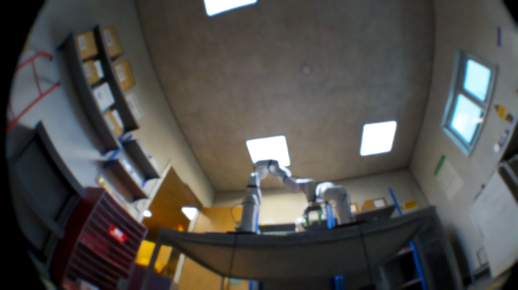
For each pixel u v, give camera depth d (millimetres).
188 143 2714
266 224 2214
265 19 1641
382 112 2255
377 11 1445
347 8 1488
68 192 680
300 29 1697
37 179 375
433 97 1872
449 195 1624
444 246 531
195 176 2803
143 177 1663
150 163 1561
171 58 1882
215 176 3164
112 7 983
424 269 1127
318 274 1406
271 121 2435
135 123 1383
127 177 1275
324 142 2617
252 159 2864
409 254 1520
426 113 2126
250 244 822
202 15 1582
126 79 1253
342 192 1041
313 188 1110
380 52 1754
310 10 1553
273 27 1696
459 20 856
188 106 2315
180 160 2457
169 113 2294
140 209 1489
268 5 1539
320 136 2555
